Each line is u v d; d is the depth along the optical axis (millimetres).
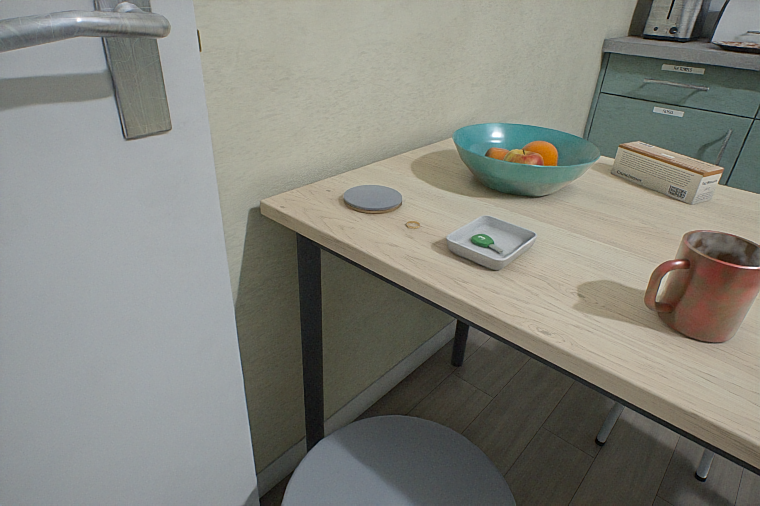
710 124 1632
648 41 1727
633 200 845
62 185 381
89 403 466
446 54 1046
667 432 1334
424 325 1453
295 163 831
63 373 435
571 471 1211
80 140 380
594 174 956
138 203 436
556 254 660
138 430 525
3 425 409
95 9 358
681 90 1653
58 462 462
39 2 330
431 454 708
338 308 1083
